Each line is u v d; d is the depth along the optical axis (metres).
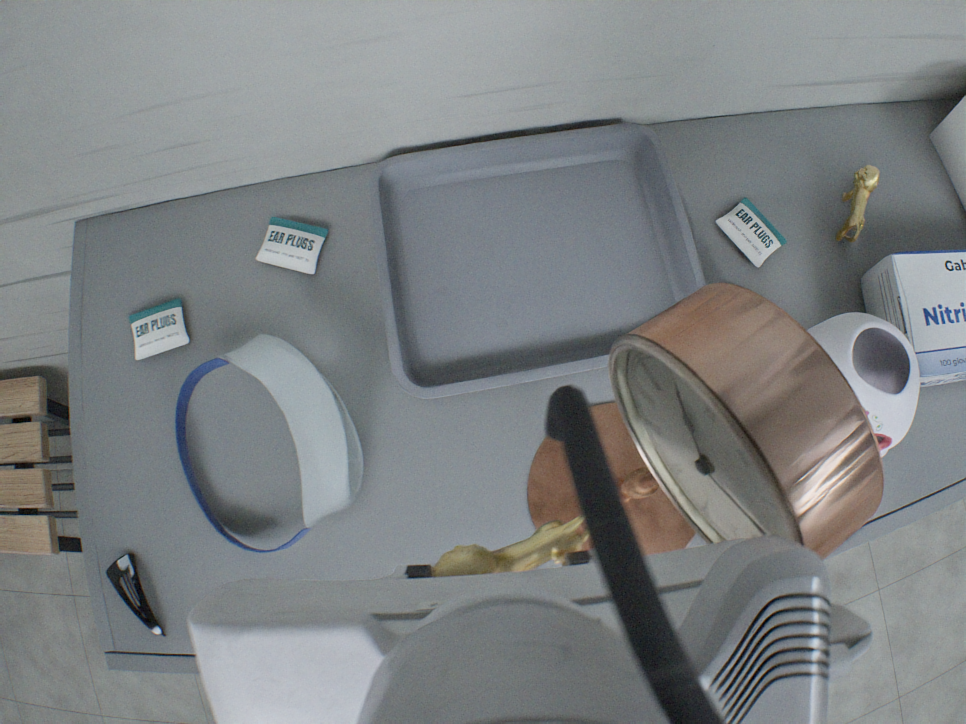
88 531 0.458
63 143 0.467
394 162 0.604
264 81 0.490
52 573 1.088
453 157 0.617
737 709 0.122
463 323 0.580
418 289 0.587
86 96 0.431
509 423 0.553
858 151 0.705
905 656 1.236
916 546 1.351
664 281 0.615
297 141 0.575
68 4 0.345
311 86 0.512
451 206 0.622
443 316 0.580
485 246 0.610
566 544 0.273
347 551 0.493
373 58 0.503
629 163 0.661
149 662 0.421
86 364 0.519
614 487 0.102
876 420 0.458
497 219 0.622
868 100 0.734
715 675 0.123
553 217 0.629
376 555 0.495
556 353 0.578
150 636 0.431
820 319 0.620
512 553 0.264
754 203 0.662
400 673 0.114
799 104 0.713
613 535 0.093
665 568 0.208
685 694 0.076
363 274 0.590
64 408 1.018
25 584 1.057
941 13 0.590
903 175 0.701
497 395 0.561
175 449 0.504
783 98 0.695
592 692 0.101
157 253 0.573
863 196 0.640
